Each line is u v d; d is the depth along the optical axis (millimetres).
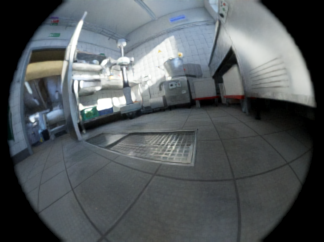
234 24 165
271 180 52
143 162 269
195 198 117
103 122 1875
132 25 1588
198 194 123
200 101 1877
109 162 282
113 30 1526
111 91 2106
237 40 247
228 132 334
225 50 523
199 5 759
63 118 1790
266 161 102
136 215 94
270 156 103
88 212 72
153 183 177
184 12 1112
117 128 919
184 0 666
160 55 1894
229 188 107
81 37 859
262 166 100
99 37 1354
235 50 358
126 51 2224
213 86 1157
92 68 1368
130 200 129
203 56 1515
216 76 1553
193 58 1627
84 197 109
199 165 205
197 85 1257
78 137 617
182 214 90
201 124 531
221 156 209
